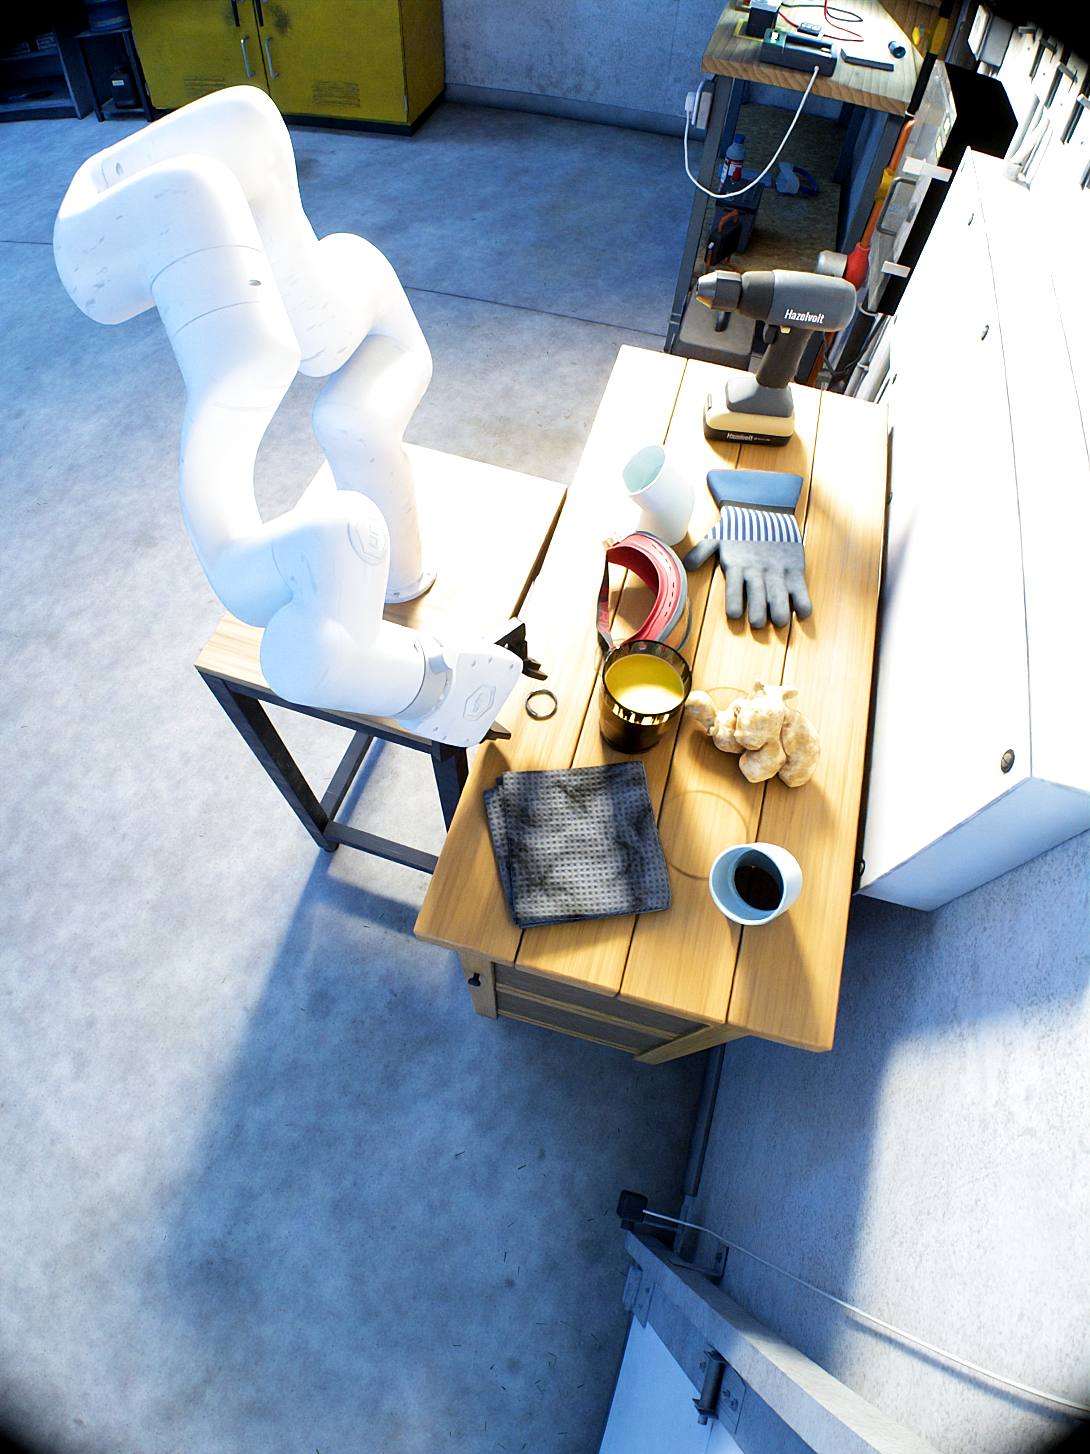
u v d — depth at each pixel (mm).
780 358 908
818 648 868
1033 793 523
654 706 732
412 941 1590
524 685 833
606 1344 1273
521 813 753
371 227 2768
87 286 486
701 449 1005
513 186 2936
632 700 735
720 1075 1409
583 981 695
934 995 713
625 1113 1455
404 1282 1310
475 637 665
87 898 1603
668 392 1054
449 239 2738
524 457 2224
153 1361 1222
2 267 2664
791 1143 960
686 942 714
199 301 476
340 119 3118
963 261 890
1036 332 745
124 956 1552
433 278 2618
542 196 2905
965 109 966
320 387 2339
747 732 740
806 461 1003
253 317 488
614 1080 1482
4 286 2602
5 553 2018
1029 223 859
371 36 2711
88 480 2145
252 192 567
